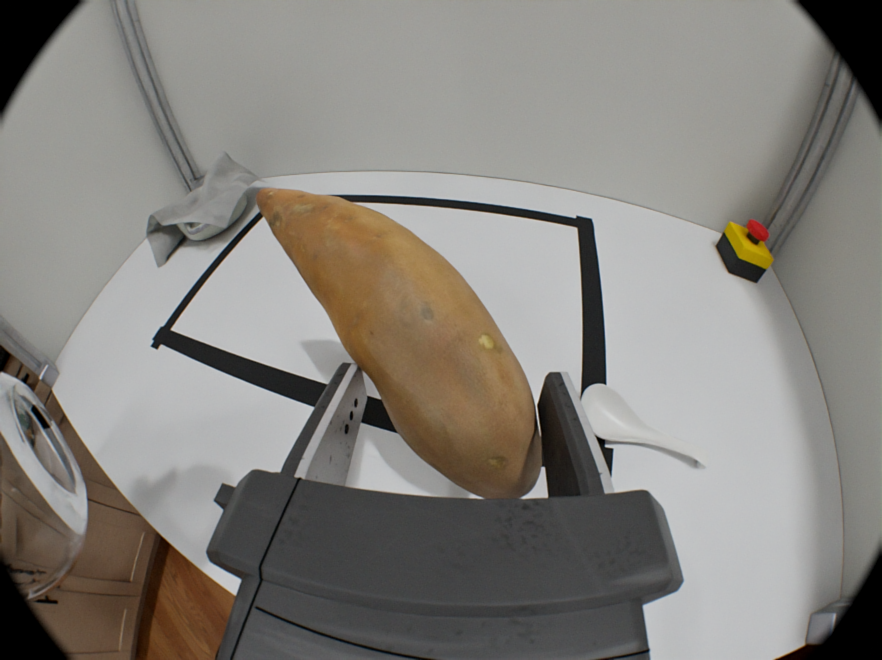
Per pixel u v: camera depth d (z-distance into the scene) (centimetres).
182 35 28.3
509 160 44.7
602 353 27.8
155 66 33.0
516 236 38.4
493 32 28.5
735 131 25.7
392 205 44.4
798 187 23.0
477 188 46.0
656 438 21.4
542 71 31.4
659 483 20.2
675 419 23.2
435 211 42.6
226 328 32.7
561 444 9.0
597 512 5.3
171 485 21.6
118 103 31.2
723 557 15.0
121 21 18.5
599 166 40.4
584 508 5.4
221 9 25.5
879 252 10.8
